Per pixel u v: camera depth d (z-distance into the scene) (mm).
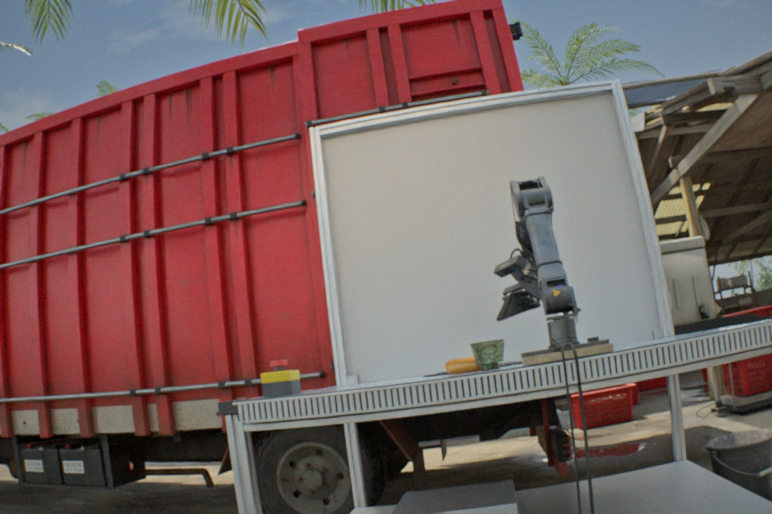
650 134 7150
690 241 2502
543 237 1334
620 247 2194
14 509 3333
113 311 2838
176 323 2769
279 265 2724
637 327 2140
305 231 2727
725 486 1496
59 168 3032
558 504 1775
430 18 2627
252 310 2705
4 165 3082
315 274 2638
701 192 8608
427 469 4241
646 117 6094
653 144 7590
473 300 2264
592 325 2173
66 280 2915
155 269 2773
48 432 2766
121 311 2829
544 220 1355
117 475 2905
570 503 1756
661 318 2101
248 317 2660
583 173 2258
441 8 2624
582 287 2199
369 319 2322
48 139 3081
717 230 10048
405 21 2642
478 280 2272
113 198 2932
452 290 2283
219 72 2873
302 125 2753
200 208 2833
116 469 2910
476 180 2328
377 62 2633
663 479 1783
